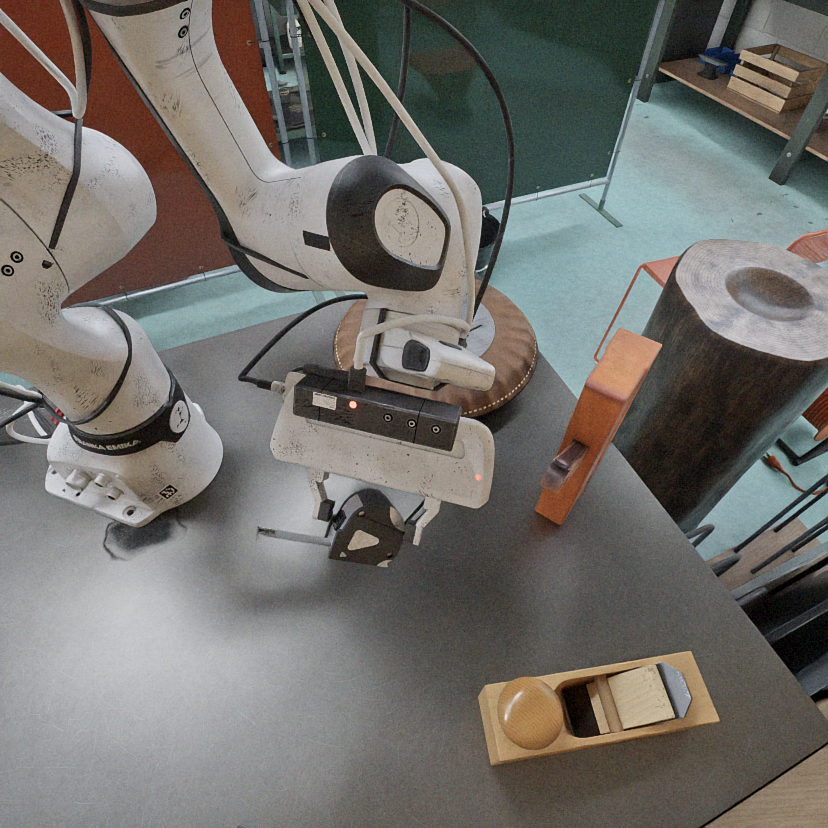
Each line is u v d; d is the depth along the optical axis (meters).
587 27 1.894
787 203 2.699
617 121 2.268
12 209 0.362
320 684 0.510
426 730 0.485
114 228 0.421
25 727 0.484
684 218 2.600
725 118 3.346
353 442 0.446
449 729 0.486
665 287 1.068
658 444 1.186
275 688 0.507
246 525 0.616
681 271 1.044
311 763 0.469
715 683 0.508
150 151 1.637
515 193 2.348
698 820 0.441
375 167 0.340
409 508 0.629
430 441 0.372
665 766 0.466
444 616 0.551
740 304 1.010
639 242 2.468
